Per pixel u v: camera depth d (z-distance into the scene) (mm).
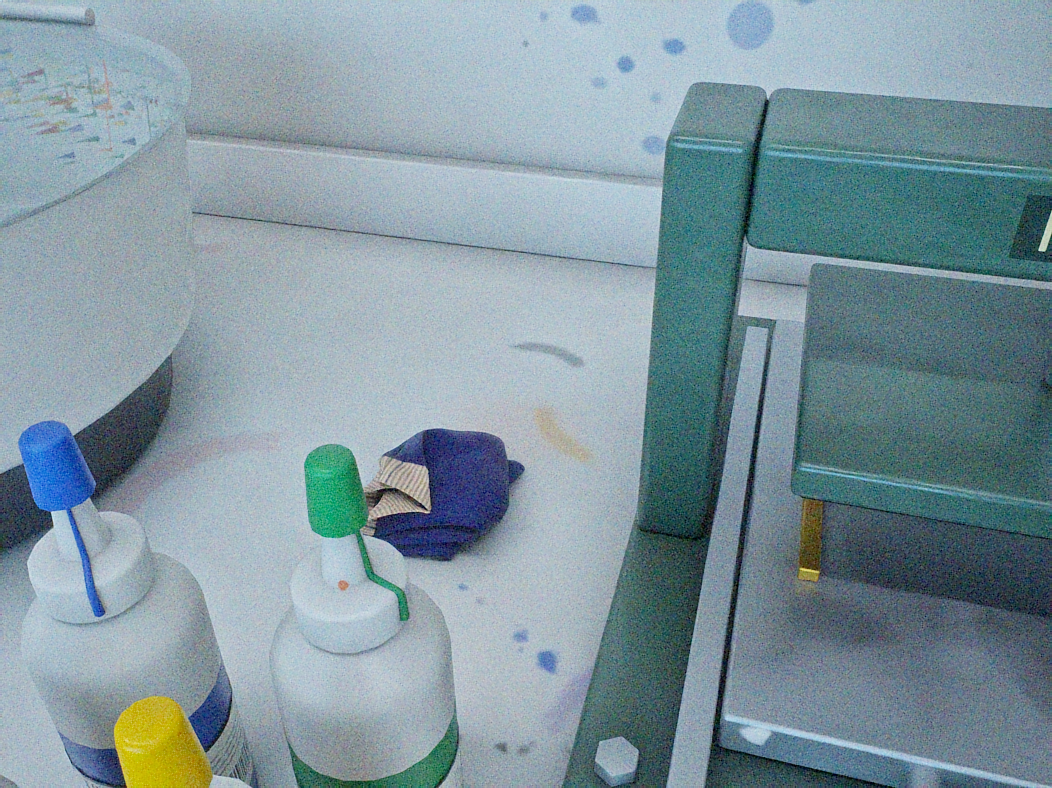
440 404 545
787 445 441
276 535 461
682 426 385
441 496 452
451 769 298
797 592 369
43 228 363
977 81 560
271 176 712
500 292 646
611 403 543
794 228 326
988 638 350
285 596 430
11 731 376
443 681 275
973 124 322
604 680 362
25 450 244
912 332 391
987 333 390
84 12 545
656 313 360
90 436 451
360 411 540
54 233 368
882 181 309
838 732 320
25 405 392
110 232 396
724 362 365
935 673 338
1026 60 547
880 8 552
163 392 516
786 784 327
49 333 385
